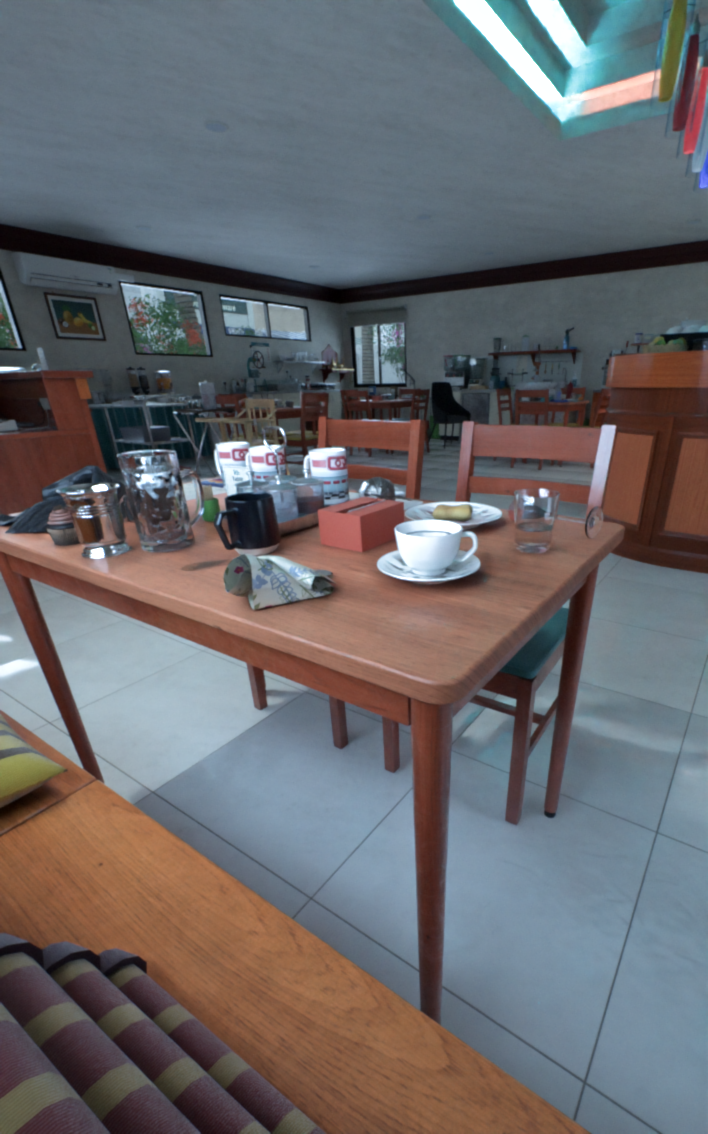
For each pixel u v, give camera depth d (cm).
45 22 258.0
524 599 65.3
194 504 119.8
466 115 354.6
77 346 669.7
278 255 734.6
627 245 707.9
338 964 55.7
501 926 104.4
